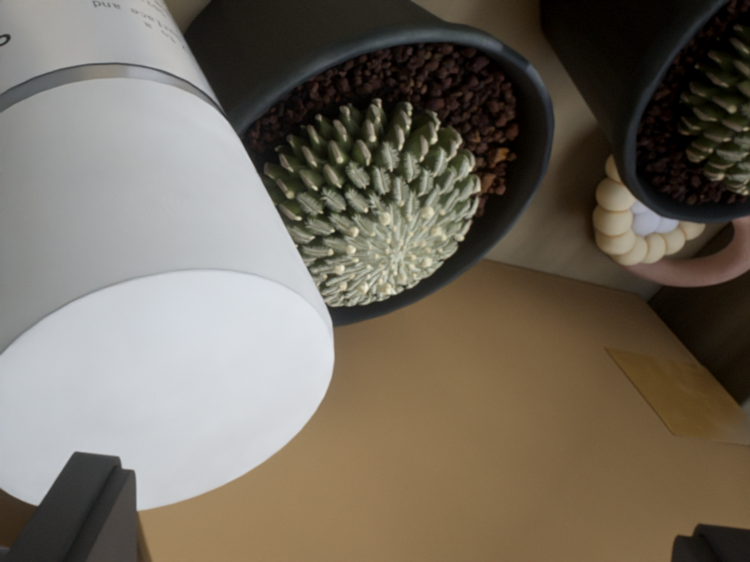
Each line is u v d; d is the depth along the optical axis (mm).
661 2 306
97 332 146
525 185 322
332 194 275
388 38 270
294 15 302
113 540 106
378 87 290
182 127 172
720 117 302
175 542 254
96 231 149
